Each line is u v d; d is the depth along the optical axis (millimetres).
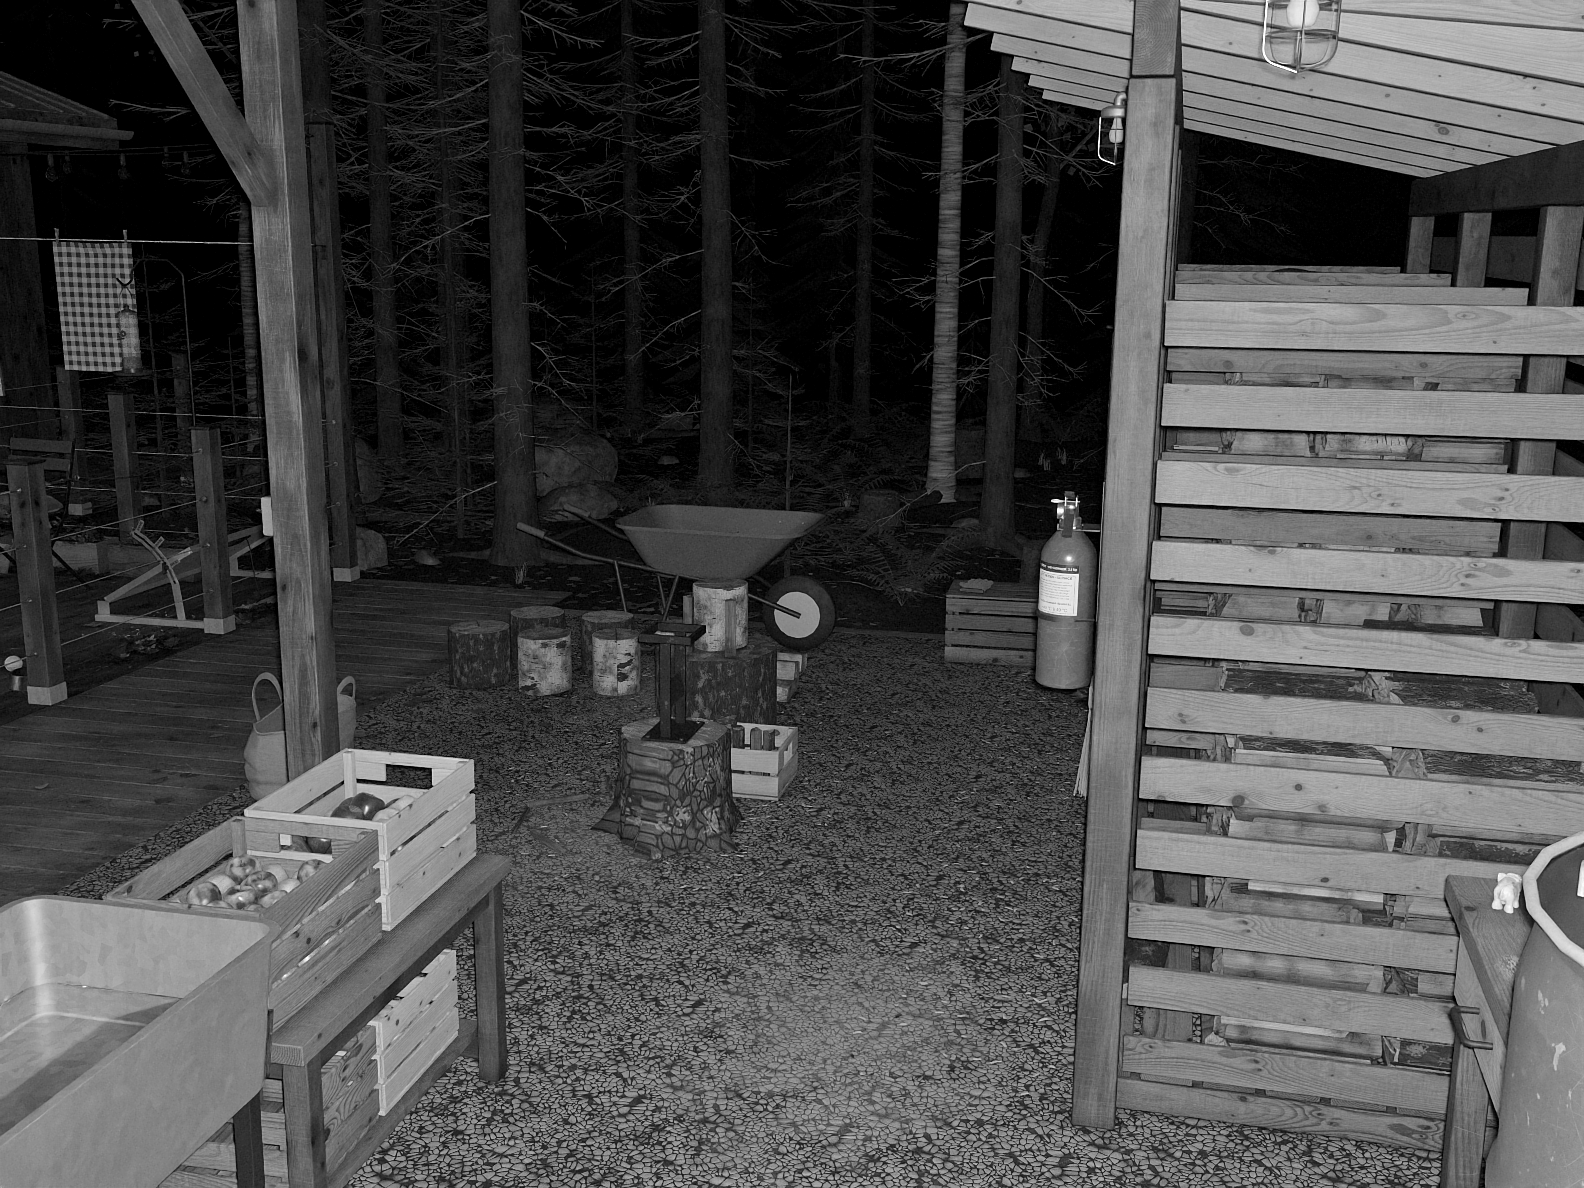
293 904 2719
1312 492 2999
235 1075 2423
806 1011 3827
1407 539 4225
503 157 8429
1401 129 4665
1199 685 4433
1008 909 4415
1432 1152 3282
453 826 3319
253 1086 2481
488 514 9655
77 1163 2068
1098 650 3120
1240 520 4312
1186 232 11387
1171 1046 3300
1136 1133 3330
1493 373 4091
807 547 8729
